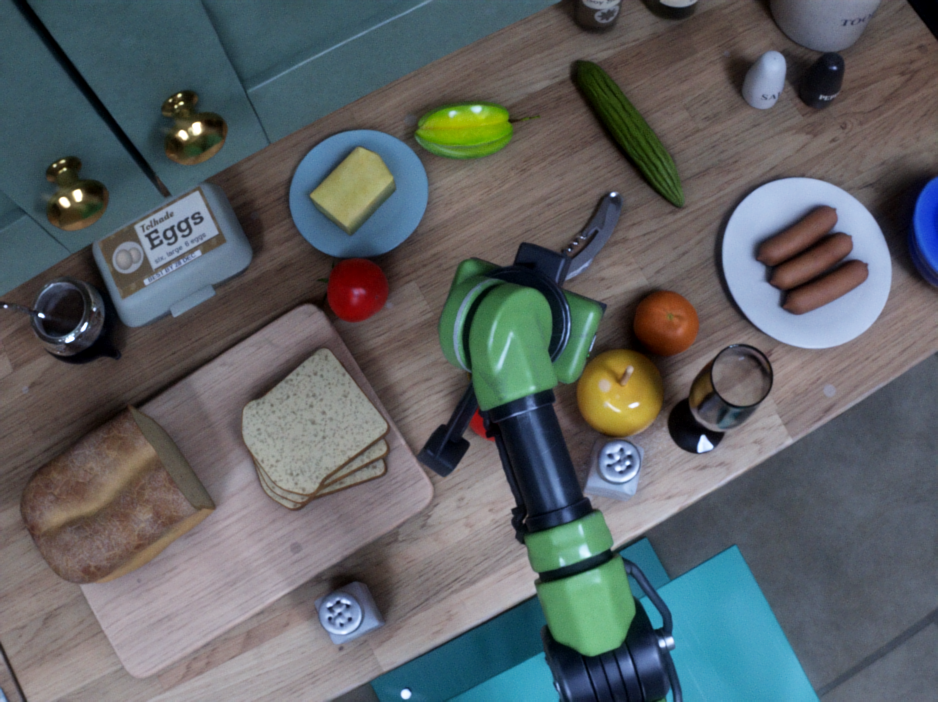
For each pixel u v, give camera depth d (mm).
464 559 1004
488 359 565
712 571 998
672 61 1127
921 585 1833
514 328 569
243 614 981
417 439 1036
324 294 1079
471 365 588
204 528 1004
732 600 990
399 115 1126
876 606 1830
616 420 962
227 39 505
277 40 528
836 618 1829
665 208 1084
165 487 895
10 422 1062
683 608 991
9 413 1064
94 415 1059
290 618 997
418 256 1084
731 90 1115
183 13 455
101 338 1006
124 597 990
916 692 1782
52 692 986
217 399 1037
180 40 472
